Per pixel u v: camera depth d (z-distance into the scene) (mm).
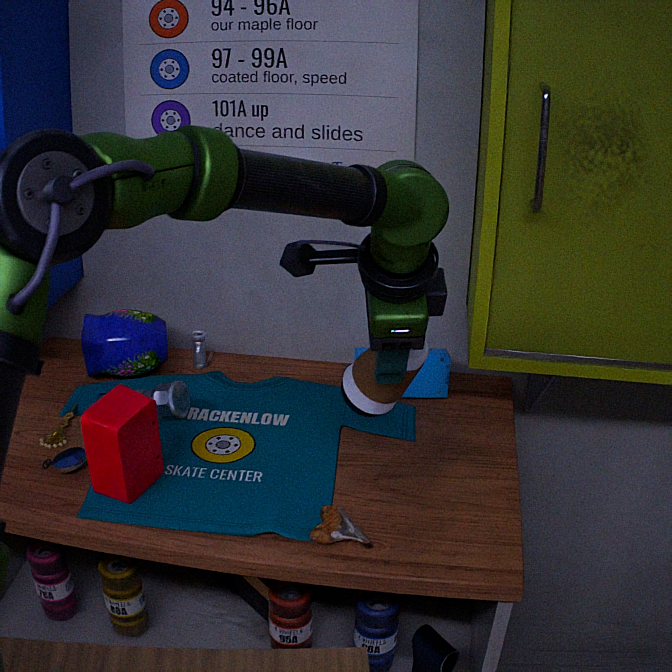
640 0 776
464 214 1120
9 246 389
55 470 975
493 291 964
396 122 1072
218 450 1027
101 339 1130
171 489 949
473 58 1019
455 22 1000
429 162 1095
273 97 1083
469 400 1154
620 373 973
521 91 850
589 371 979
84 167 410
